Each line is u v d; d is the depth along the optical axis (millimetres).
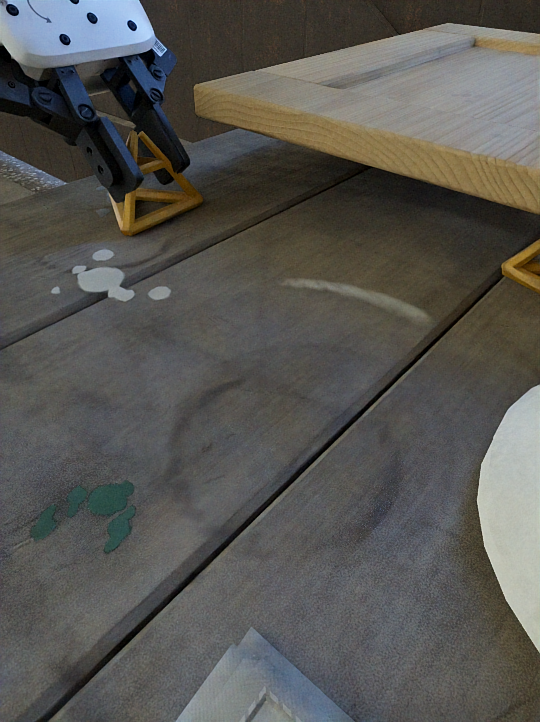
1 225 328
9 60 275
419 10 969
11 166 2470
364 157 271
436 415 207
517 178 227
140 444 194
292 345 241
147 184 381
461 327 252
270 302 267
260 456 191
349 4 1027
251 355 235
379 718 128
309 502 176
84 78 326
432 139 249
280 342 242
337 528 168
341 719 127
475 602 150
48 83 293
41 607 148
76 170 2111
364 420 205
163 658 138
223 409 209
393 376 229
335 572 157
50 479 182
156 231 325
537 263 286
